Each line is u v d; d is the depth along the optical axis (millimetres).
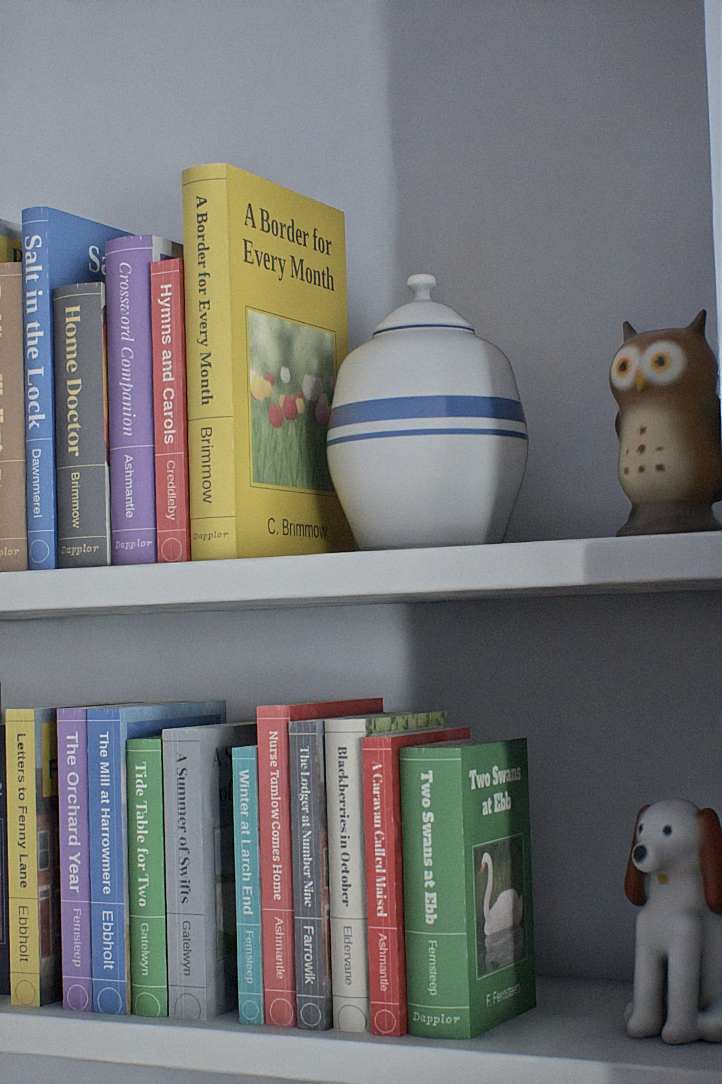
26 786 1240
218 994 1181
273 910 1147
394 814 1108
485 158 1336
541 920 1293
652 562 1015
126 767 1205
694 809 1081
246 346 1194
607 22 1296
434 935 1093
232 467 1172
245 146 1431
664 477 1096
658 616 1262
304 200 1274
